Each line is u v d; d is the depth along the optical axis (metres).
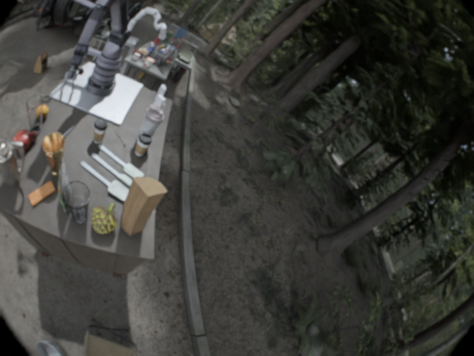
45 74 1.065
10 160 0.164
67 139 0.482
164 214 1.649
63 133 0.473
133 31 3.790
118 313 0.776
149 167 0.751
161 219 1.592
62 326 0.341
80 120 0.569
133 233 0.515
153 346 0.748
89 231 0.409
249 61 5.461
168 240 1.511
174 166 2.136
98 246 0.406
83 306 0.605
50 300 0.404
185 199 1.829
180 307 1.148
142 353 0.644
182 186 1.910
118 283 0.942
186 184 1.965
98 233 0.431
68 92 0.544
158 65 1.823
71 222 0.371
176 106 2.960
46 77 1.079
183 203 1.779
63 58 1.409
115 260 0.545
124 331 0.673
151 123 0.707
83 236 0.383
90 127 0.601
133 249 0.494
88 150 0.549
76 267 0.754
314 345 1.305
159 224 1.547
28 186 0.270
